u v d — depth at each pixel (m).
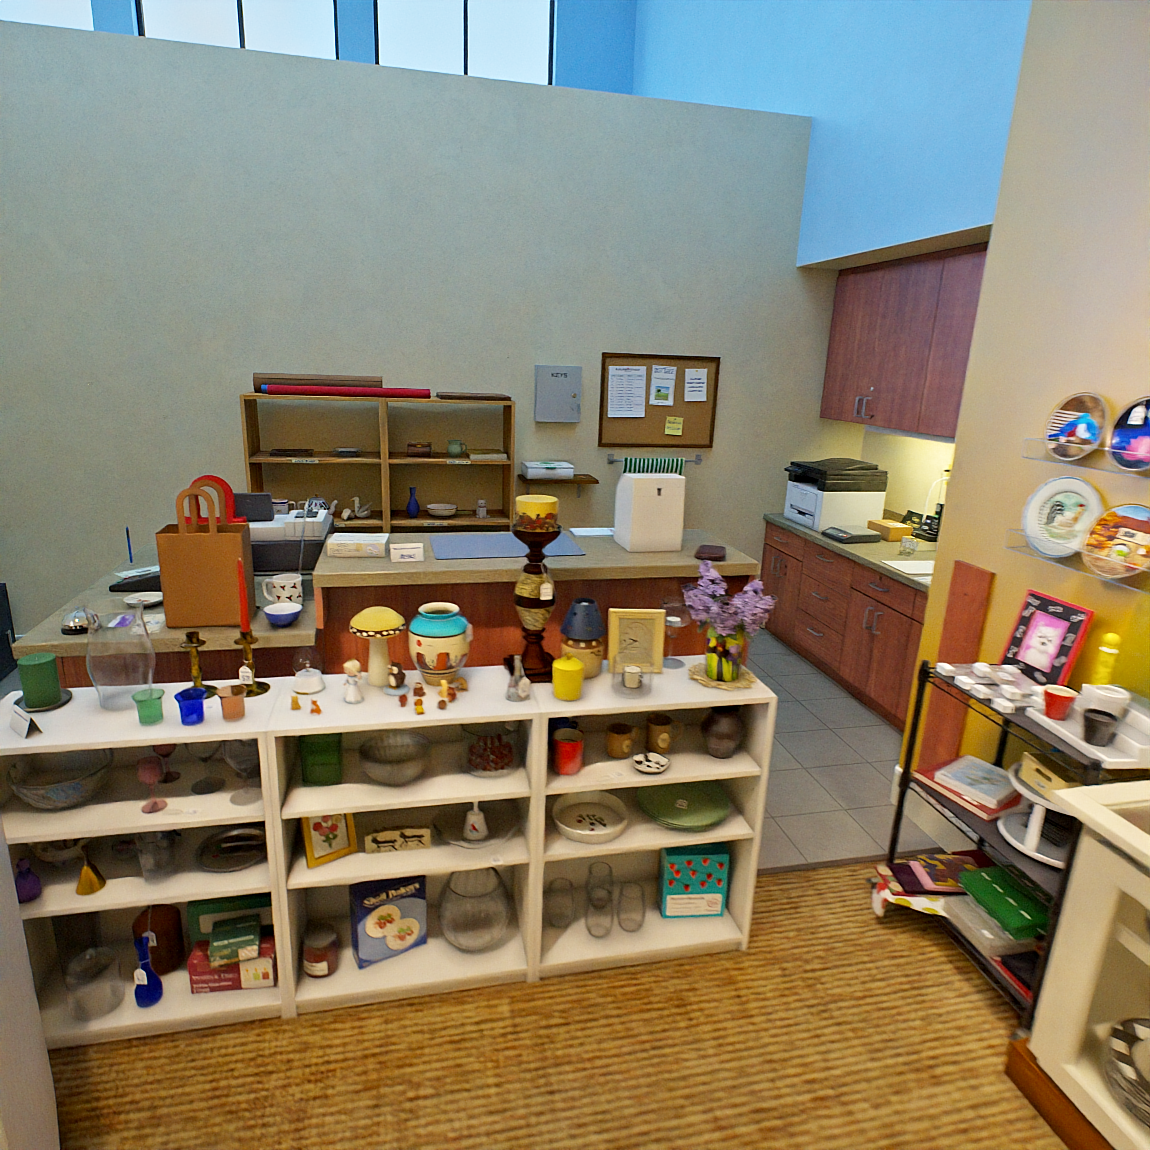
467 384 4.016
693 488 4.462
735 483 4.512
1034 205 2.220
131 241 3.509
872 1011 1.966
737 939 2.137
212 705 1.774
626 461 4.237
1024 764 1.959
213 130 3.461
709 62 5.328
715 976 2.059
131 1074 1.721
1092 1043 1.721
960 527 2.547
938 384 3.486
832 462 4.296
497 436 4.126
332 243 3.693
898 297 3.751
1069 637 2.023
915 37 3.219
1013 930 1.993
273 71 3.450
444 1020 1.891
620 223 3.963
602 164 3.865
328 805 1.768
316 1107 1.662
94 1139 1.578
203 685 1.830
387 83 3.561
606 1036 1.864
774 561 4.530
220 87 3.422
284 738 1.815
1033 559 2.254
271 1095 1.685
